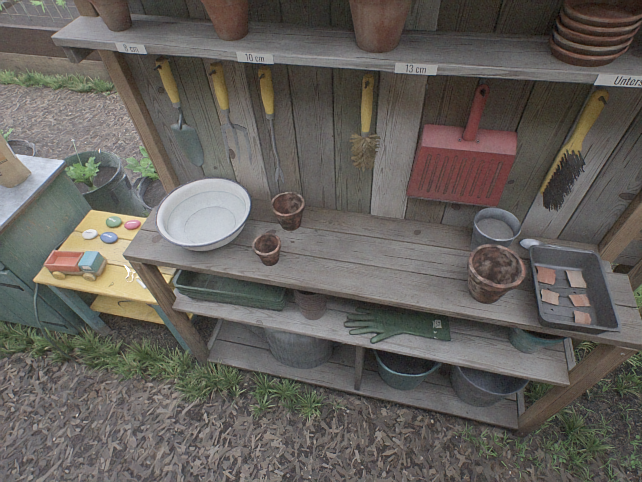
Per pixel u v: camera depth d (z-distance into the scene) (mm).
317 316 1328
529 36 768
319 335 1318
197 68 996
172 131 1112
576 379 1156
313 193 1238
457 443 1592
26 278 1593
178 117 1129
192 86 1040
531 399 1645
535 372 1209
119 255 1637
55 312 1758
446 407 1594
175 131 1099
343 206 1252
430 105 930
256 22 868
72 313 1848
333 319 1351
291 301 1405
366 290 1079
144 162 1951
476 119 881
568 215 1083
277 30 839
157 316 1820
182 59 986
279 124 1068
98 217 1781
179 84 1044
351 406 1698
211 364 1762
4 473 1606
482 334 1293
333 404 1697
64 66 3424
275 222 1255
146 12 917
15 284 1569
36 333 1997
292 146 1115
